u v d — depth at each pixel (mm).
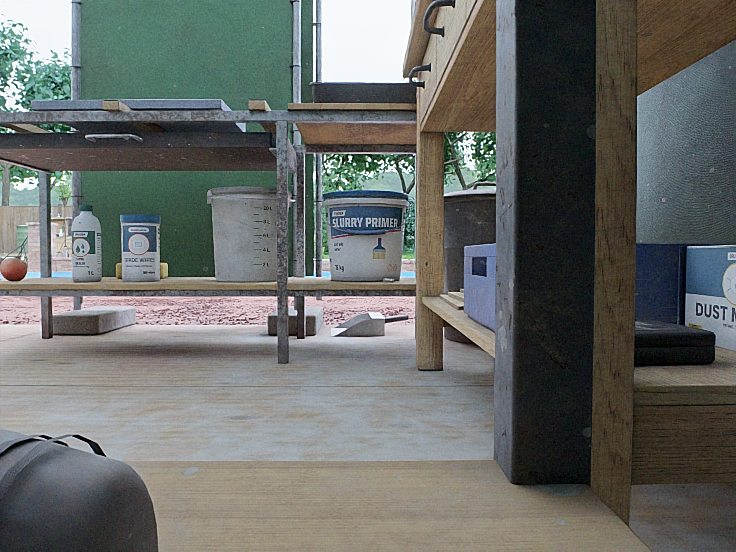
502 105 281
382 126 1800
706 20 777
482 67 987
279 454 877
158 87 2346
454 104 1230
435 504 243
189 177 2360
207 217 2366
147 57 2341
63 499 93
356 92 1607
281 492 255
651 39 851
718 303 664
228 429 1004
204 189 2362
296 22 2331
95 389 1299
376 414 1103
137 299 4078
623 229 446
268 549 204
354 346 1941
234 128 1952
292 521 227
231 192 1715
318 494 253
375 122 1625
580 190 259
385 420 1062
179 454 874
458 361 1662
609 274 447
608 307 448
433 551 203
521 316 261
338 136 1951
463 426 1024
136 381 1386
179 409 1134
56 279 1920
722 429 468
